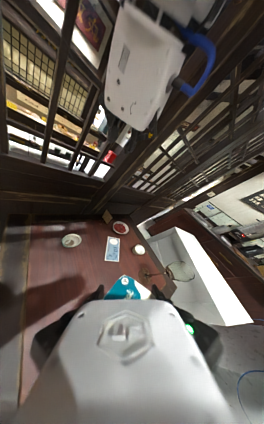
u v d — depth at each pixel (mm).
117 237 547
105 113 205
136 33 109
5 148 265
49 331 93
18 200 412
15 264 273
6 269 259
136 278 432
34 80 1970
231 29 210
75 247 391
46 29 158
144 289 145
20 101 1115
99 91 234
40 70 1893
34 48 1708
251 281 1007
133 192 674
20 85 791
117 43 122
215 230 1348
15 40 1605
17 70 1825
